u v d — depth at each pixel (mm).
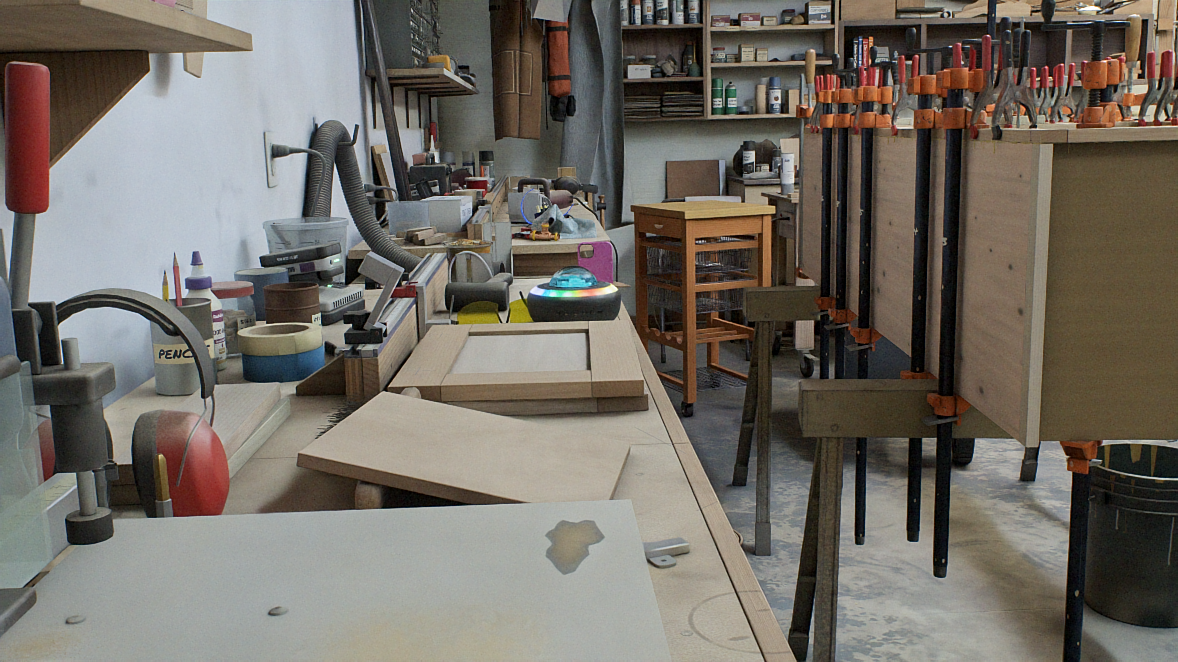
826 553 2020
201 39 1057
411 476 883
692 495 949
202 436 864
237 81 2092
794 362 5596
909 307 2306
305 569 615
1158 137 1574
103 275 1422
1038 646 2543
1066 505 3453
